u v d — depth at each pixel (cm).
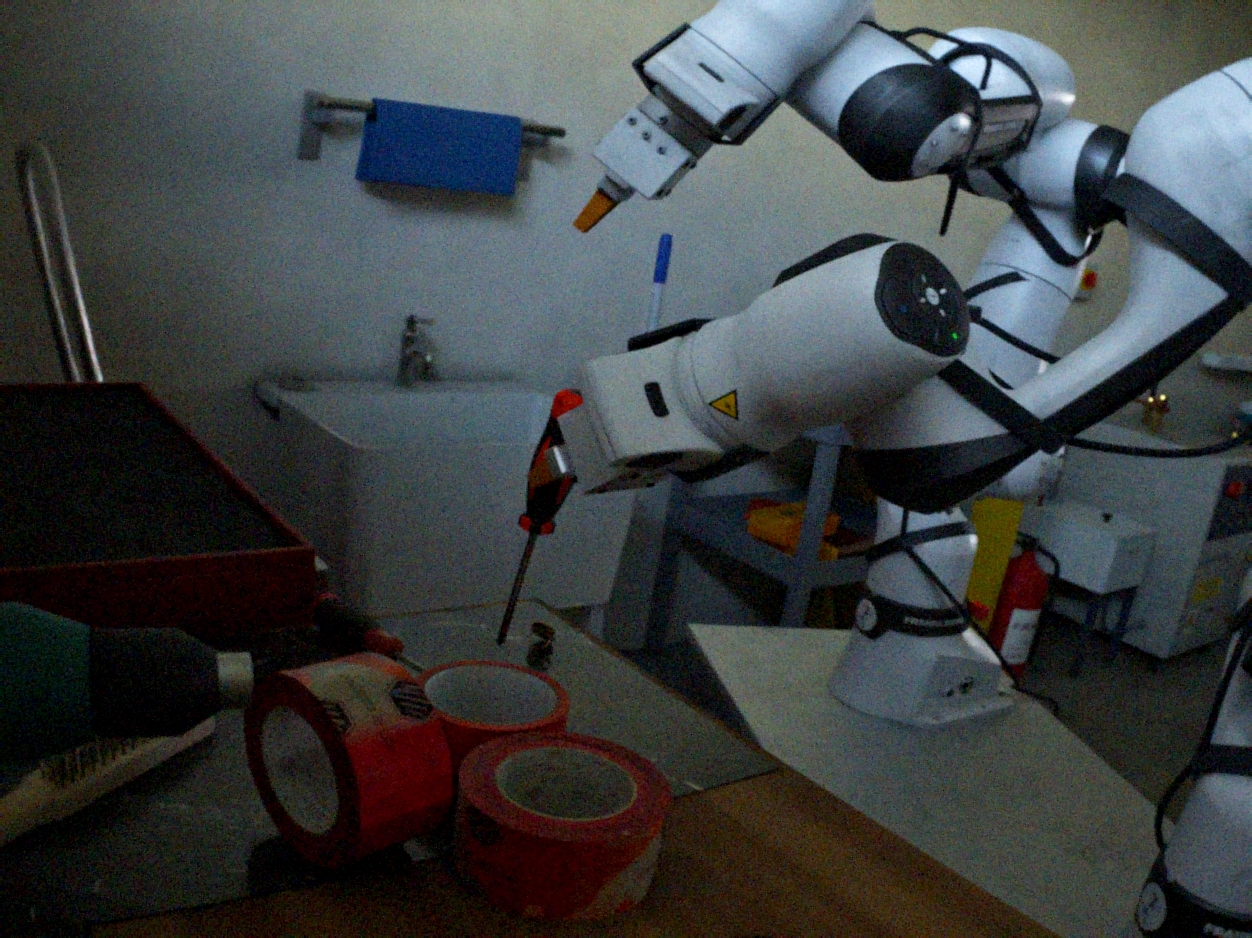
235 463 203.0
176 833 59.8
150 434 120.8
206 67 175.0
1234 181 55.3
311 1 181.4
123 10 162.7
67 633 34.9
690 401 61.9
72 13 157.7
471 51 202.7
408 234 208.5
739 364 59.9
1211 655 360.3
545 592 195.2
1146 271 60.0
